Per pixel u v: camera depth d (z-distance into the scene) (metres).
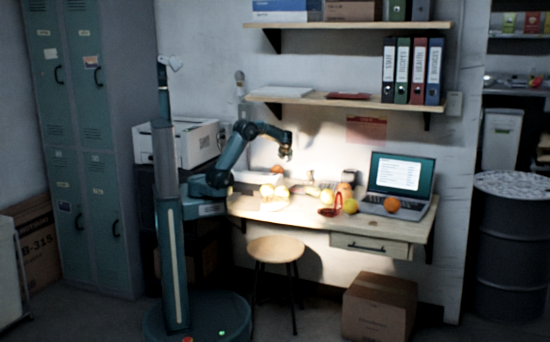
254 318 2.874
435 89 2.250
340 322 2.827
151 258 3.180
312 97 2.544
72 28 2.664
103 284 3.116
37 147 3.206
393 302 2.542
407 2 2.249
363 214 2.387
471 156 2.514
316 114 2.762
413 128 2.585
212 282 3.051
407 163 2.518
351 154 2.750
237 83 2.773
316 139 2.803
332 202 2.540
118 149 2.791
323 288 3.044
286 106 2.816
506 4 5.263
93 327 2.811
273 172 2.877
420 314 2.849
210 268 3.127
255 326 2.801
